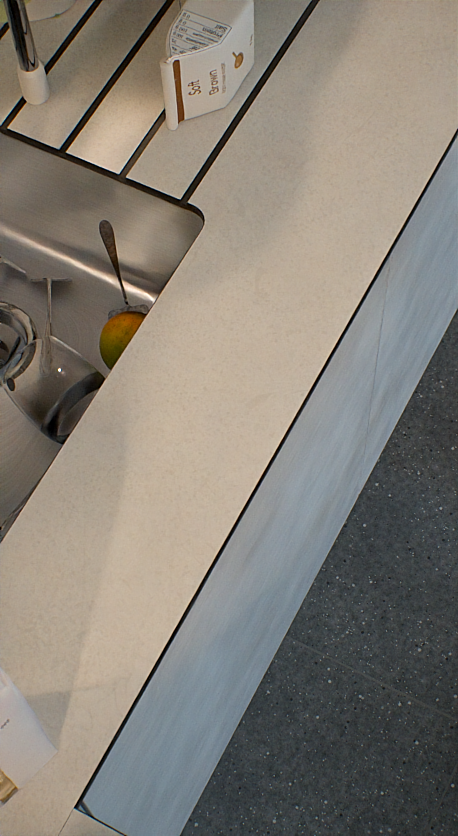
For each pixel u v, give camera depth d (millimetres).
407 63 1328
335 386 1380
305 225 1245
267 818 1874
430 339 1915
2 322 1463
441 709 1934
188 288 1218
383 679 1958
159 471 1136
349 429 1584
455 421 2143
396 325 1578
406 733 1921
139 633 1072
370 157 1277
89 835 1002
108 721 1041
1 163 1378
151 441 1149
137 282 1442
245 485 1127
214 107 1300
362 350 1437
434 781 1888
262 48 1344
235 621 1425
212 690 1476
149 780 1357
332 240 1236
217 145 1294
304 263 1226
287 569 1602
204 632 1294
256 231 1244
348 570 2036
